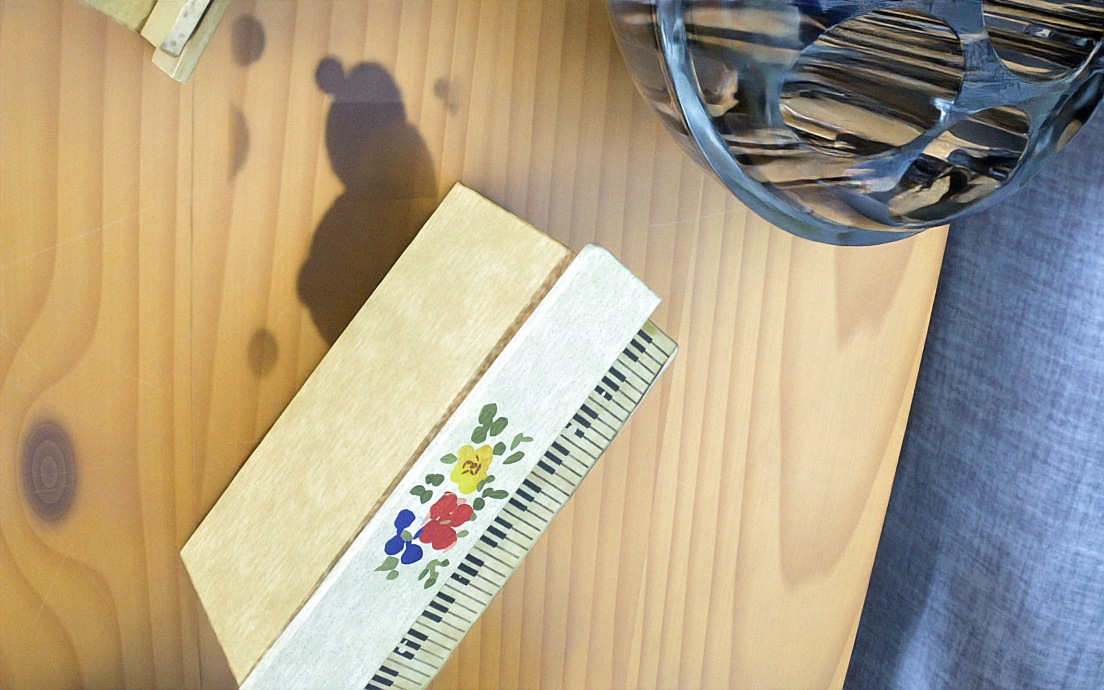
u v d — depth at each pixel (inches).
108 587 8.54
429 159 8.66
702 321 10.53
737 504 11.61
